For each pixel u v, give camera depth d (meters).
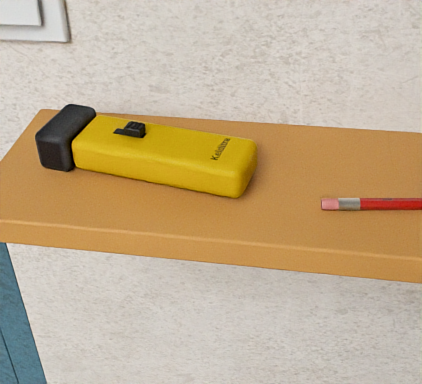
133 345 0.667
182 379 0.689
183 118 0.482
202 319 0.623
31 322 0.673
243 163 0.387
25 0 0.433
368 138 0.452
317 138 0.453
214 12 0.429
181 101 0.476
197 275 0.587
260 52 0.441
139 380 0.704
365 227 0.373
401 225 0.373
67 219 0.387
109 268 0.601
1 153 0.537
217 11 0.428
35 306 0.655
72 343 0.683
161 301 0.617
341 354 0.619
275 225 0.377
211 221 0.381
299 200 0.396
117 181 0.417
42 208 0.396
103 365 0.698
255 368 0.655
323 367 0.636
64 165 0.421
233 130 0.465
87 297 0.633
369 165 0.424
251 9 0.423
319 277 0.562
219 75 0.457
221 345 0.642
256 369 0.656
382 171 0.418
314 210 0.387
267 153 0.439
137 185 0.413
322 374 0.643
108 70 0.471
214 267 0.577
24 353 0.710
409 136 0.452
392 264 0.356
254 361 0.649
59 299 0.642
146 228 0.378
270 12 0.423
